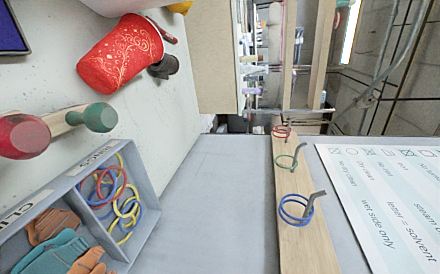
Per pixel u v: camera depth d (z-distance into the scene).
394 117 2.022
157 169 0.383
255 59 1.648
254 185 0.397
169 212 0.355
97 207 0.218
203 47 1.666
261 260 0.256
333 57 3.843
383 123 2.207
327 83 4.249
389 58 2.098
